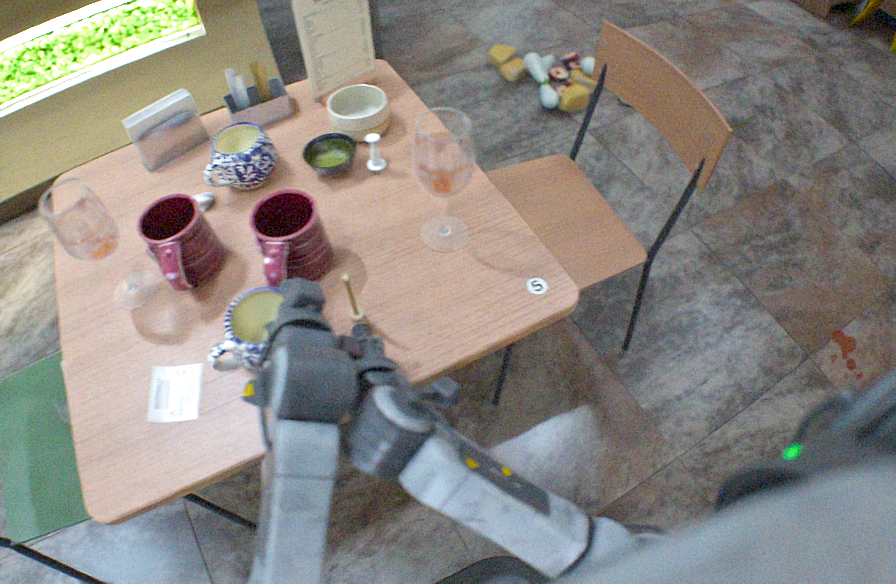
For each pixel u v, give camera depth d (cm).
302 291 51.7
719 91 225.2
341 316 70.9
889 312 158.2
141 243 78.5
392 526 125.8
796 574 11.0
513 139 202.7
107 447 60.4
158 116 82.2
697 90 90.2
